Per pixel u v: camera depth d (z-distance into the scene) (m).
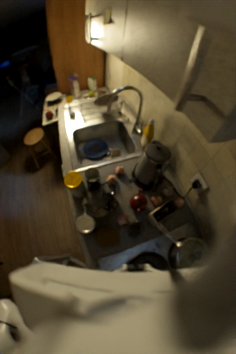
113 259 0.557
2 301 0.229
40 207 1.515
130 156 0.822
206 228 0.600
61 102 1.344
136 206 0.615
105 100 0.941
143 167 0.626
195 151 0.562
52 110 1.268
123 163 0.799
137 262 0.546
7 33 1.491
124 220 0.604
